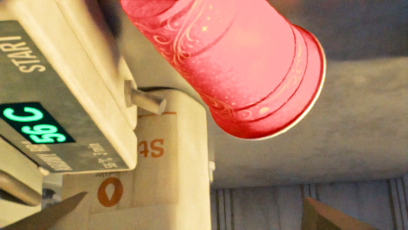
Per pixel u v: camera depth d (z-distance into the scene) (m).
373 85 0.462
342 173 0.726
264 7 0.290
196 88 0.306
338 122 0.542
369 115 0.528
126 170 0.431
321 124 0.546
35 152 0.345
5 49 0.221
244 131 0.328
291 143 0.598
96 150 0.347
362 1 0.341
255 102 0.306
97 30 0.305
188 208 0.419
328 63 0.419
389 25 0.369
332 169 0.705
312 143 0.601
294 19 0.357
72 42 0.256
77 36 0.274
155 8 0.255
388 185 0.787
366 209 0.779
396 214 0.770
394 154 0.654
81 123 0.302
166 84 0.442
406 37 0.386
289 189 0.796
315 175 0.730
